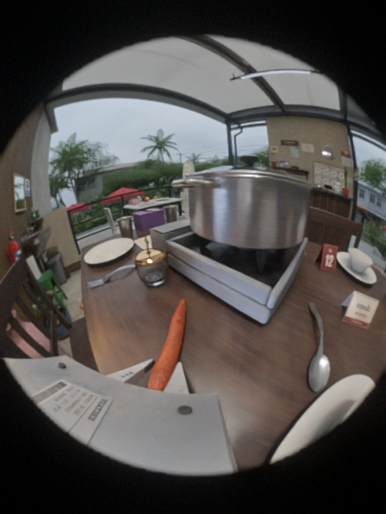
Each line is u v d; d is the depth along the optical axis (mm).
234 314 225
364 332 95
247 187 158
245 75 669
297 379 99
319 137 1340
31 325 310
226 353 163
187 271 290
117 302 254
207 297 267
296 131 1661
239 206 173
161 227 355
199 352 167
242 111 2100
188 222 380
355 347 86
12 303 107
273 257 270
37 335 303
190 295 274
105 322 205
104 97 915
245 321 209
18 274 183
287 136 1894
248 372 131
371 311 99
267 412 71
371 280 182
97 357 139
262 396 95
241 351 162
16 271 174
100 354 146
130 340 180
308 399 63
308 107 957
